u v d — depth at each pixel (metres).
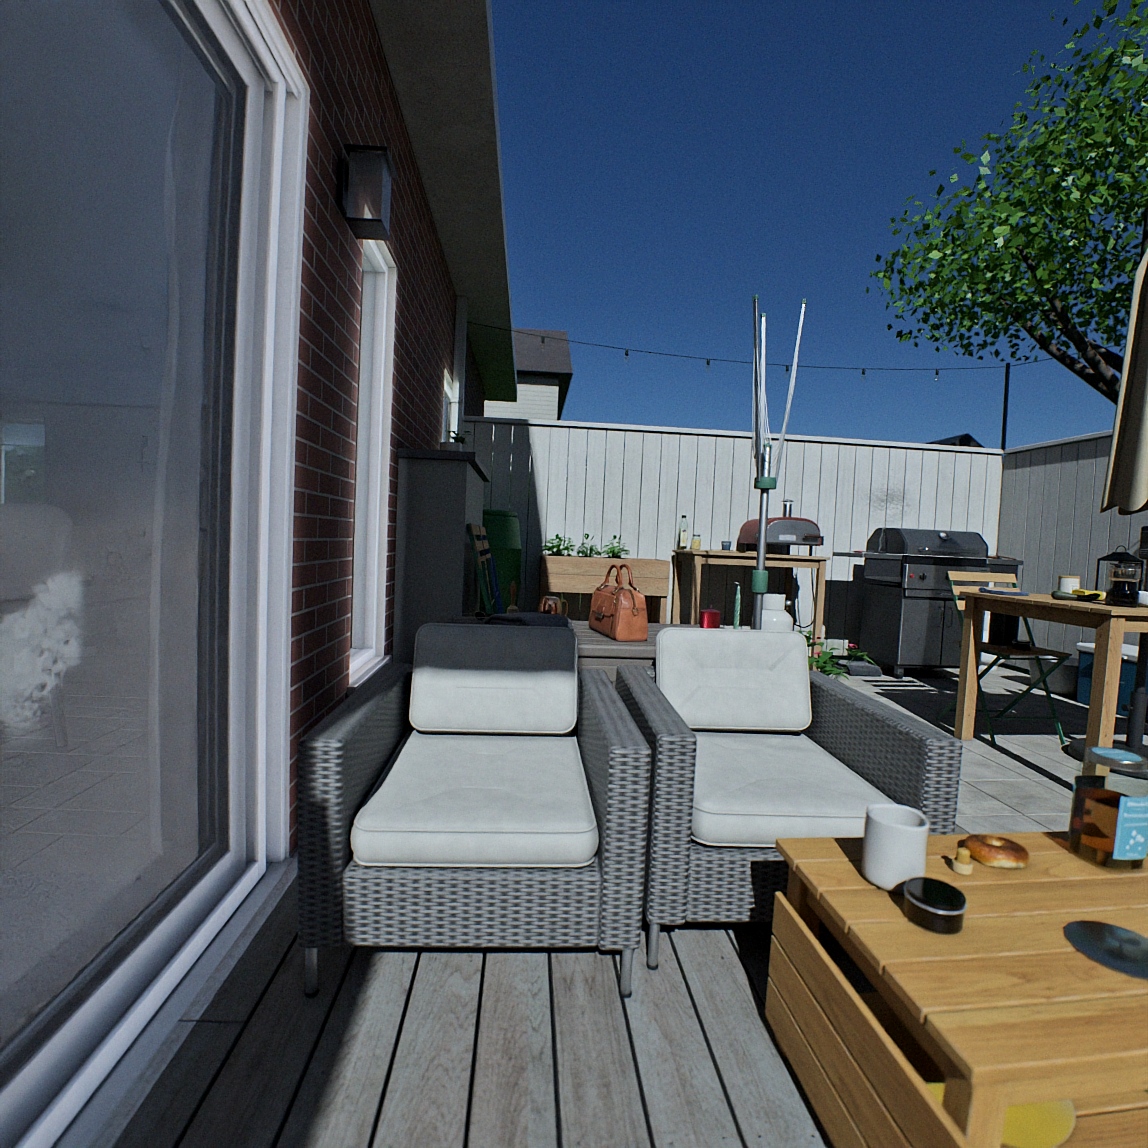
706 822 1.245
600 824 1.193
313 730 1.147
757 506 4.867
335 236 1.786
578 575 4.356
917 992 0.695
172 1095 0.900
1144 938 0.791
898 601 4.262
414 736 1.619
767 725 1.740
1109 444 4.019
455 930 1.134
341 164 1.765
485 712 1.619
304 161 1.527
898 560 4.244
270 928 1.322
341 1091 0.932
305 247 1.560
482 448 4.696
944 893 0.834
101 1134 0.825
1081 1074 0.634
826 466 4.889
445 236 3.593
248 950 1.246
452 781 1.348
